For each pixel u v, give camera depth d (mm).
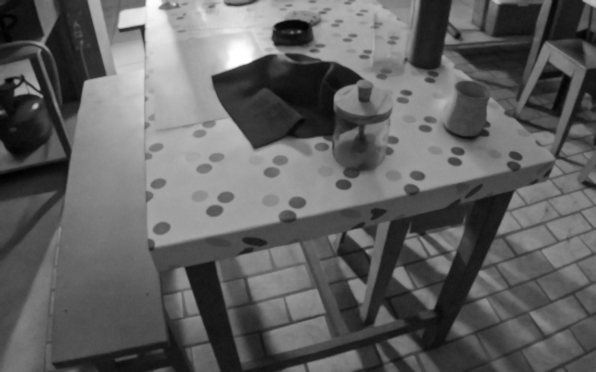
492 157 734
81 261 933
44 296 1352
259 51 1031
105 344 783
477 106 727
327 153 740
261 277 1442
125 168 1175
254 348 1247
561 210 1657
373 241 1555
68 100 2115
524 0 2425
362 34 1110
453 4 3422
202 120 814
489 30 2542
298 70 840
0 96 1618
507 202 835
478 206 871
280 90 853
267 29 1133
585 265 1446
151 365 1044
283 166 715
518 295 1366
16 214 1637
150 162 724
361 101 659
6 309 1302
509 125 808
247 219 628
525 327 1275
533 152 746
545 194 1730
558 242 1534
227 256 639
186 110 840
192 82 922
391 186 680
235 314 1335
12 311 1298
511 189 745
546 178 760
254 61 905
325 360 1218
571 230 1577
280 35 1044
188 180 690
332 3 1286
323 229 662
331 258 1503
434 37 914
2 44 1387
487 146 757
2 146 1815
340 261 1490
